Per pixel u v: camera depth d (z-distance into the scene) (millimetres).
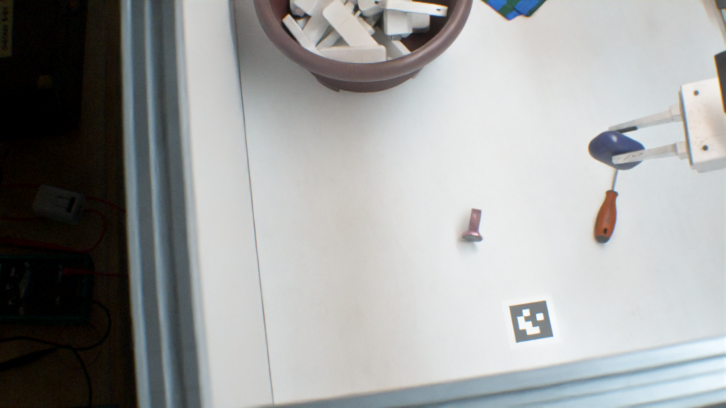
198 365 488
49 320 1155
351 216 1300
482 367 1220
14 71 1159
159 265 509
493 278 1265
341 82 1301
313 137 1345
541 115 1356
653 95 1368
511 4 1416
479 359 1224
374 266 1273
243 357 947
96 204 1248
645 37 1406
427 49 1215
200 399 481
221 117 1048
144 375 485
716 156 973
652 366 486
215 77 1036
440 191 1313
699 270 1267
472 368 1220
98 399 1149
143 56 557
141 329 495
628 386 488
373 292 1259
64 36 1224
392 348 1231
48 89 1157
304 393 1209
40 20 1187
